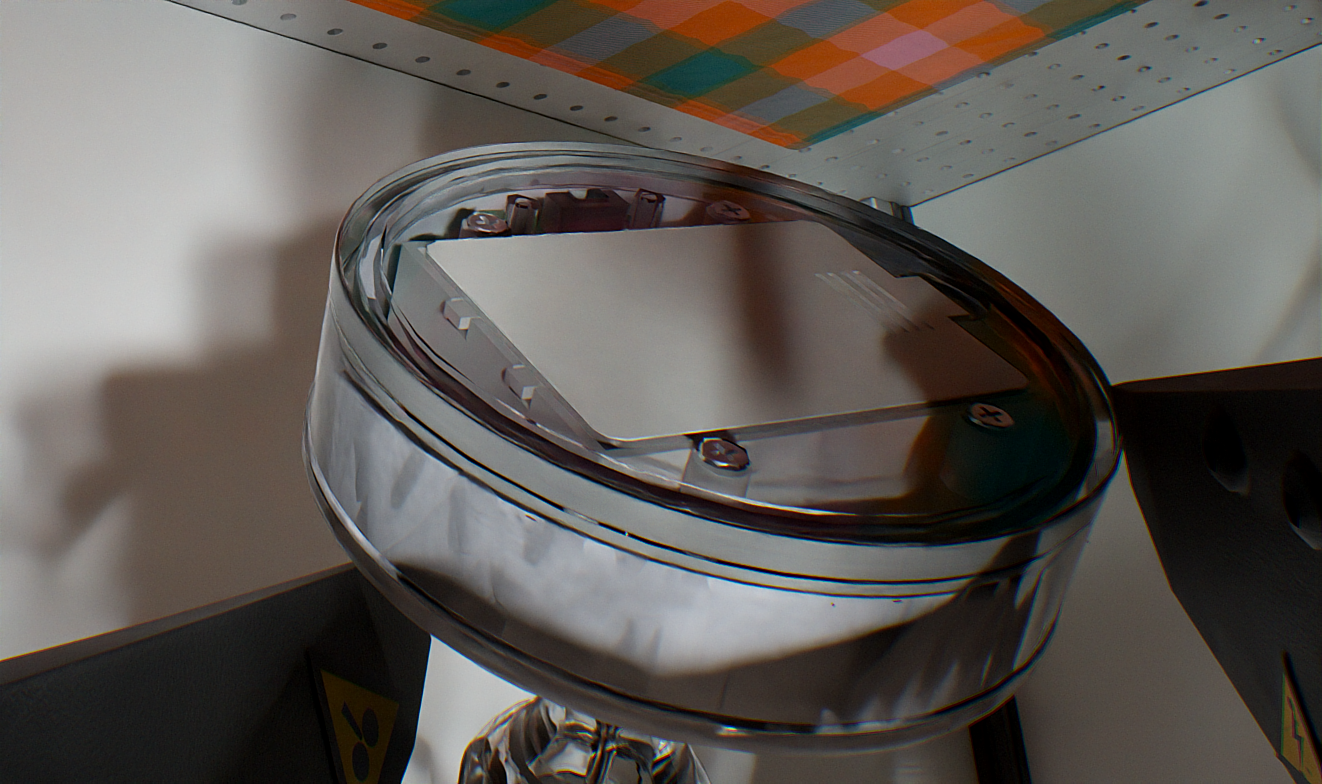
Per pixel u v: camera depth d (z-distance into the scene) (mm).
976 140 915
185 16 693
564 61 774
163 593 581
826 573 135
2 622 537
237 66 702
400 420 150
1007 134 912
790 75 811
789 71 807
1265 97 860
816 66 805
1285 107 851
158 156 656
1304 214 831
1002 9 769
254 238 672
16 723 114
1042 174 943
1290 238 834
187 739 131
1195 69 858
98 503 578
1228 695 800
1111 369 888
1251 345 836
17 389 575
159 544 588
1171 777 810
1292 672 116
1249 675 126
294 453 644
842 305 175
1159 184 892
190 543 597
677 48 773
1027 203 946
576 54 768
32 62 633
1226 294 852
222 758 134
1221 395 118
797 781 766
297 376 660
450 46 752
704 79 806
